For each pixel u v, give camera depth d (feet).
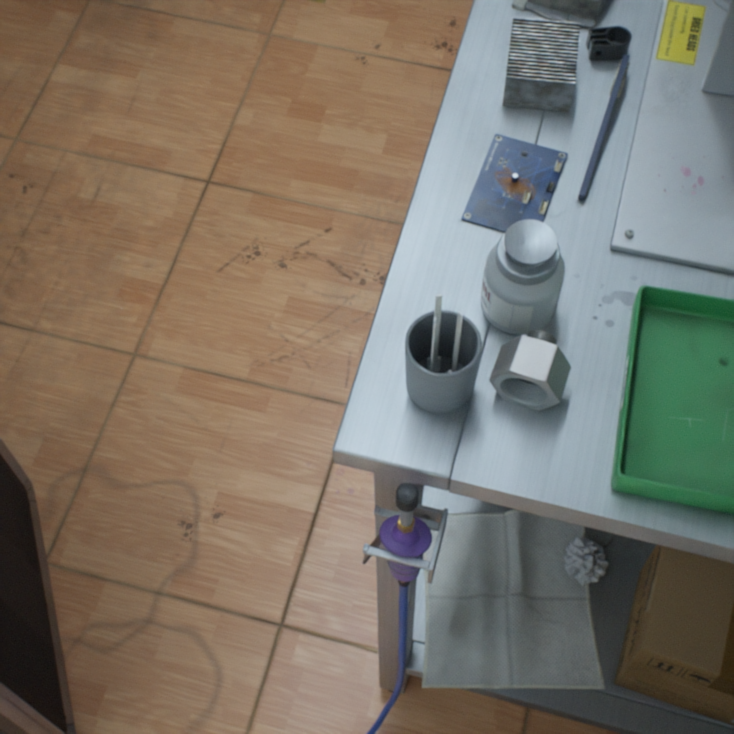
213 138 7.417
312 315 6.756
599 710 5.061
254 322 6.735
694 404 3.214
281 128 7.454
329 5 7.985
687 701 4.945
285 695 5.680
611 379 3.269
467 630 5.226
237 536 6.085
